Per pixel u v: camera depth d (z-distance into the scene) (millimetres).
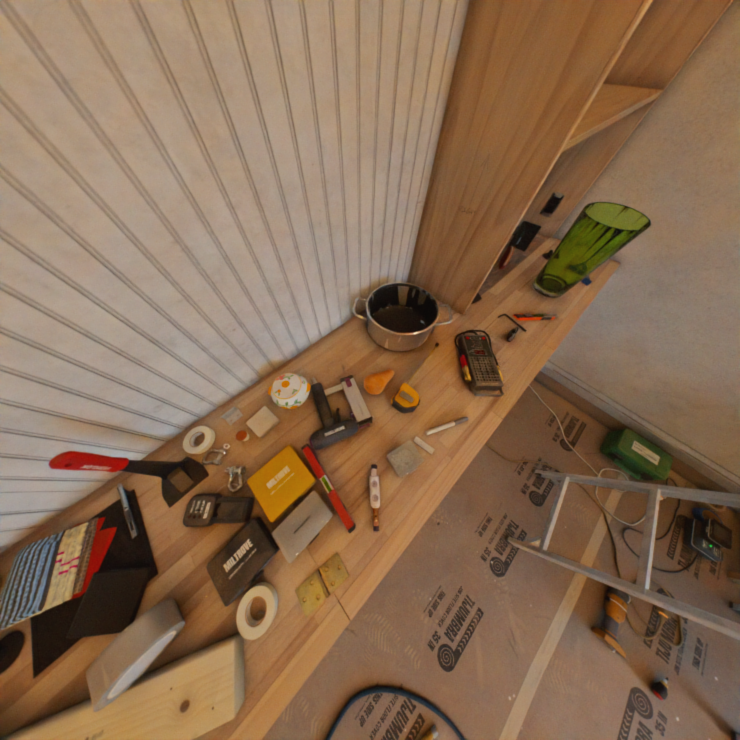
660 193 852
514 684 940
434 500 535
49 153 232
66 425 411
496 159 516
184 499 539
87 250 293
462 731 879
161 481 560
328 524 511
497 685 939
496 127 485
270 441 611
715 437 1153
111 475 556
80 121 231
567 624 1031
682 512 1258
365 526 509
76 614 422
